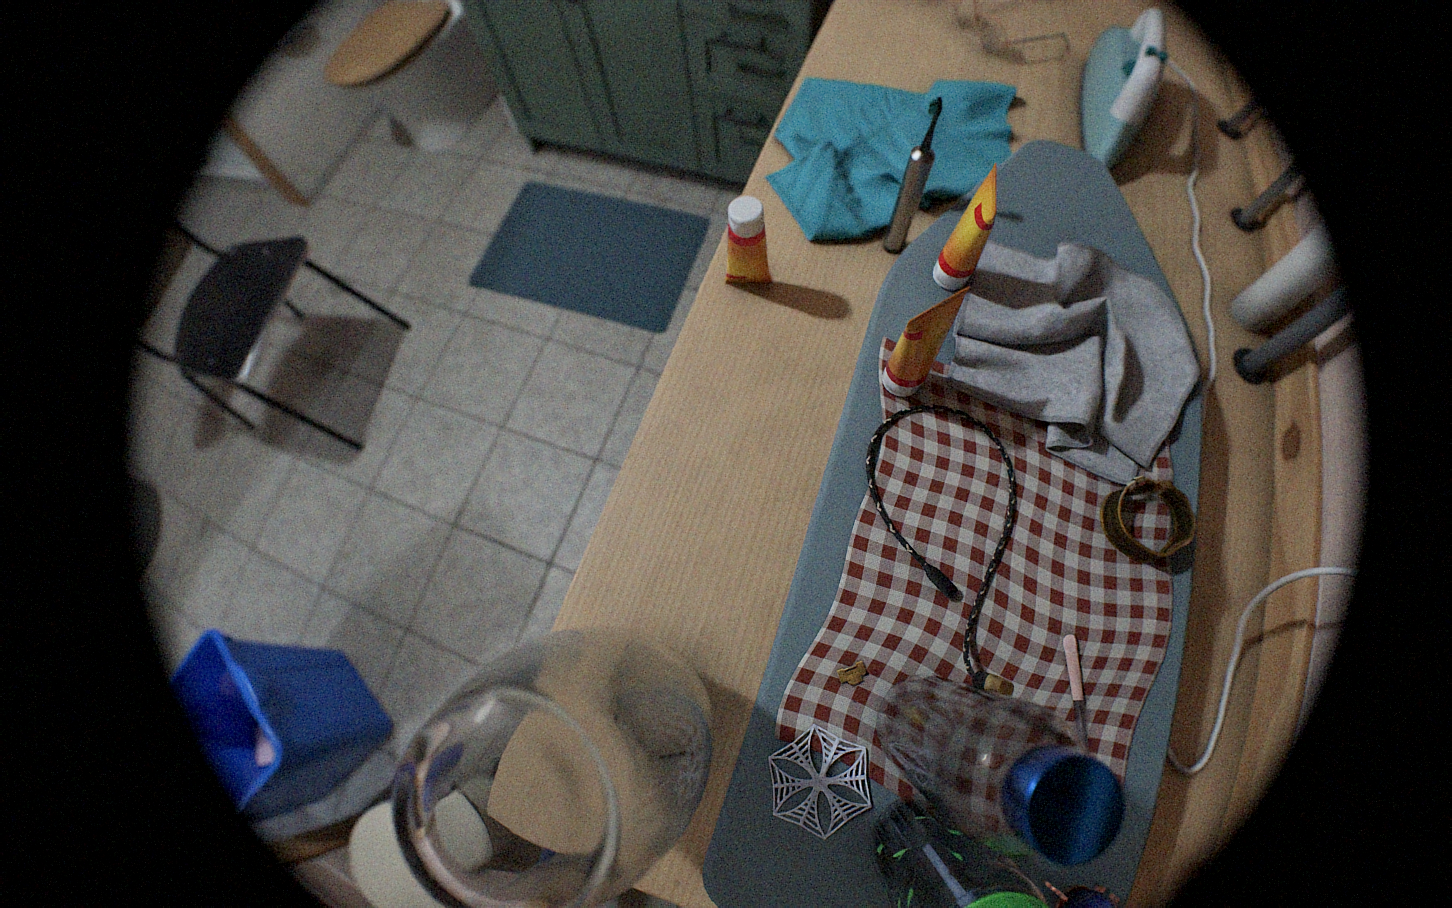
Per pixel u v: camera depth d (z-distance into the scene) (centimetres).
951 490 43.1
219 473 151.7
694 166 166.3
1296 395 50.1
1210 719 44.1
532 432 153.1
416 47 148.5
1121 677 38.2
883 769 36.8
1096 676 38.3
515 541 143.4
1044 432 44.3
